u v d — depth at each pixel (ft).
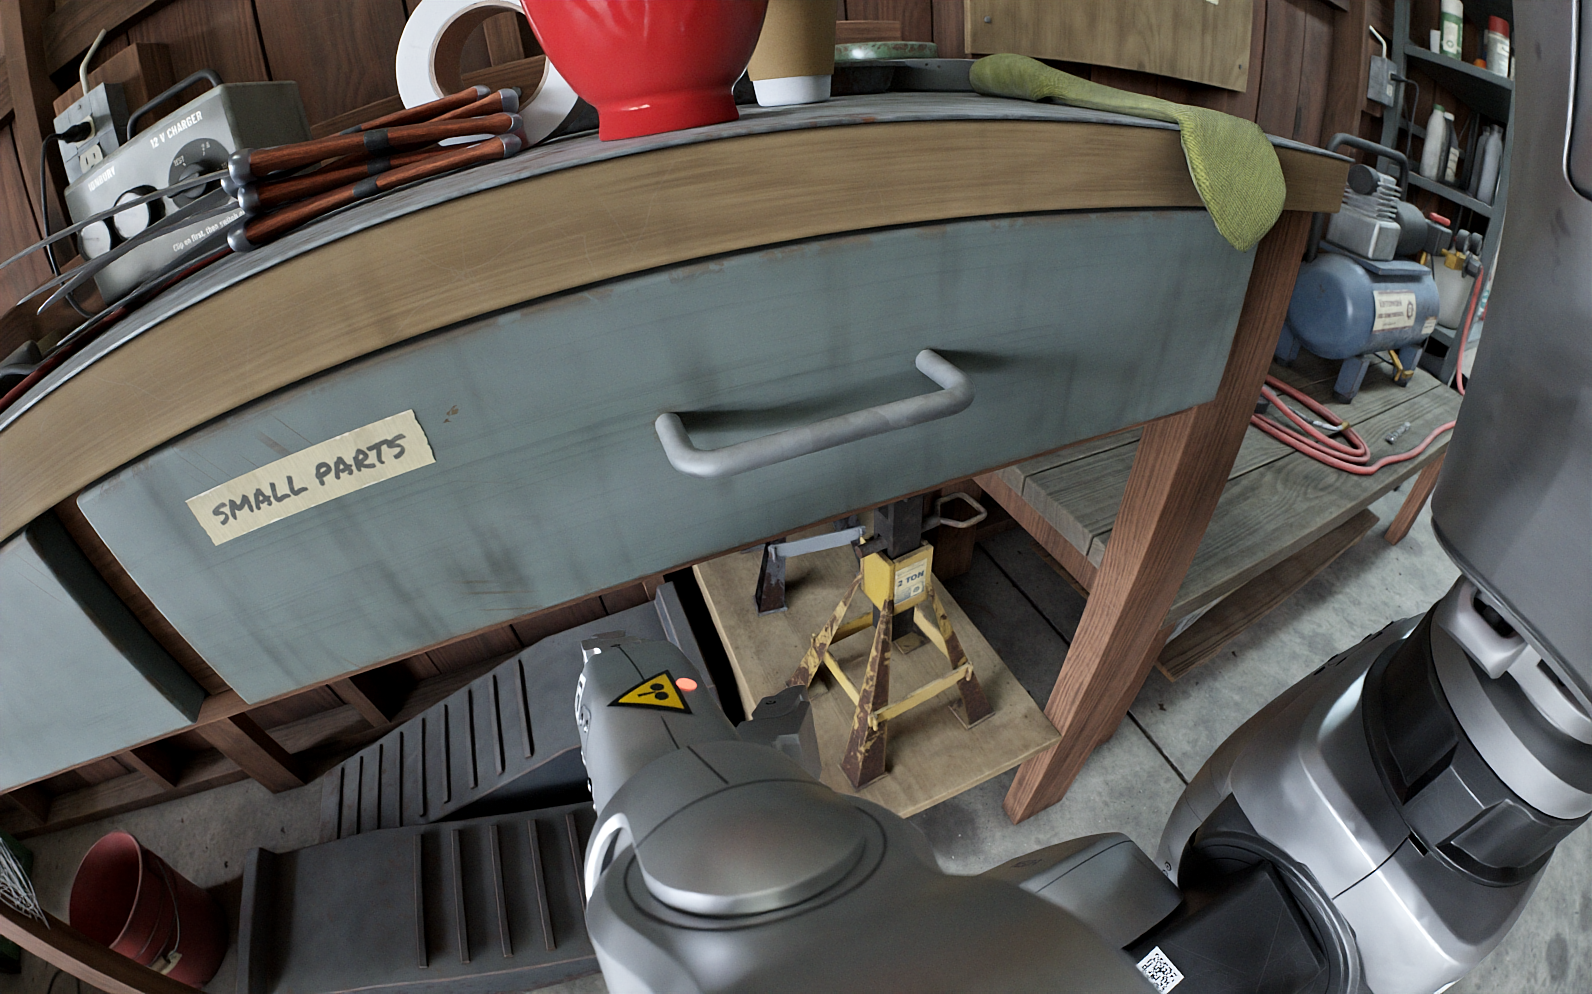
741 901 0.245
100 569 0.557
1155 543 1.505
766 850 0.265
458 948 2.092
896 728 2.282
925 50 1.711
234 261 0.629
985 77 1.063
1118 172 0.699
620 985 0.237
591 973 2.365
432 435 0.628
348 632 0.735
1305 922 0.439
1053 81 0.887
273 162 0.587
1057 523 2.508
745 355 0.716
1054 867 0.596
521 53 1.664
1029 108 0.740
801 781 0.344
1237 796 0.531
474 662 3.717
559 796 2.932
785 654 2.600
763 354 0.724
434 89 0.818
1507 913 0.264
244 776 3.158
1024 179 0.668
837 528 3.157
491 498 0.706
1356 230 2.484
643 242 0.577
